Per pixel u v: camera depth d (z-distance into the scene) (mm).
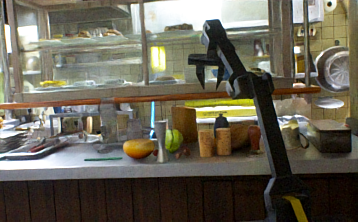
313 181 1216
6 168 1208
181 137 1359
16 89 1642
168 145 1275
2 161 1321
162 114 3578
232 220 1263
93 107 3385
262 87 939
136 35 1614
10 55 4331
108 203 1314
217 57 1251
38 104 1605
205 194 1267
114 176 1161
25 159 1331
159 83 1624
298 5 2998
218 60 1225
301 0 2992
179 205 1283
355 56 1365
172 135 1338
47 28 1887
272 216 852
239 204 1256
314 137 1234
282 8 1466
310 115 3361
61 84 1764
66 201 1335
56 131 3778
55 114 3431
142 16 1540
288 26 1470
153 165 1141
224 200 1260
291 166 1088
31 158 1329
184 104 3542
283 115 3391
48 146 1491
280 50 1653
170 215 1290
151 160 1194
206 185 1263
